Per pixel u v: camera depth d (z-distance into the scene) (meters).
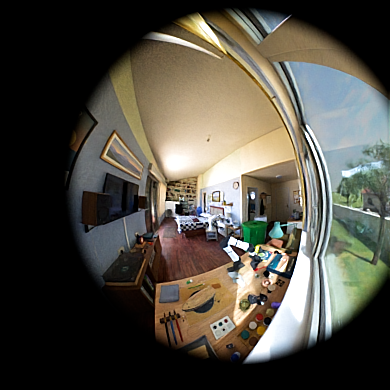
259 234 1.591
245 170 2.815
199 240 2.091
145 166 0.942
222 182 3.826
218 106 0.899
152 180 1.672
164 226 2.275
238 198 2.908
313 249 0.274
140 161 0.688
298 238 0.835
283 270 0.351
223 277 0.377
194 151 2.308
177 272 0.547
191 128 1.219
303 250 0.391
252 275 0.404
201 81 0.334
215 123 1.362
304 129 0.389
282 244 1.169
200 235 2.504
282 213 4.012
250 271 0.462
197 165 3.843
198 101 0.647
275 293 0.167
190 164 3.313
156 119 0.501
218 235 2.757
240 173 2.967
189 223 2.301
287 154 1.746
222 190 3.747
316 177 0.374
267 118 1.440
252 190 5.847
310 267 0.187
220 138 2.091
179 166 2.958
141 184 0.853
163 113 0.500
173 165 2.559
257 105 0.999
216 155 3.389
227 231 2.667
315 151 0.347
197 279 0.289
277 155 1.968
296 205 3.473
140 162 0.680
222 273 0.428
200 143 1.981
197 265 0.928
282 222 3.910
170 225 2.633
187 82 0.269
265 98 0.800
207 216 3.544
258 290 0.227
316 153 0.343
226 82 0.447
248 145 2.839
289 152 1.701
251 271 0.461
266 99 0.823
